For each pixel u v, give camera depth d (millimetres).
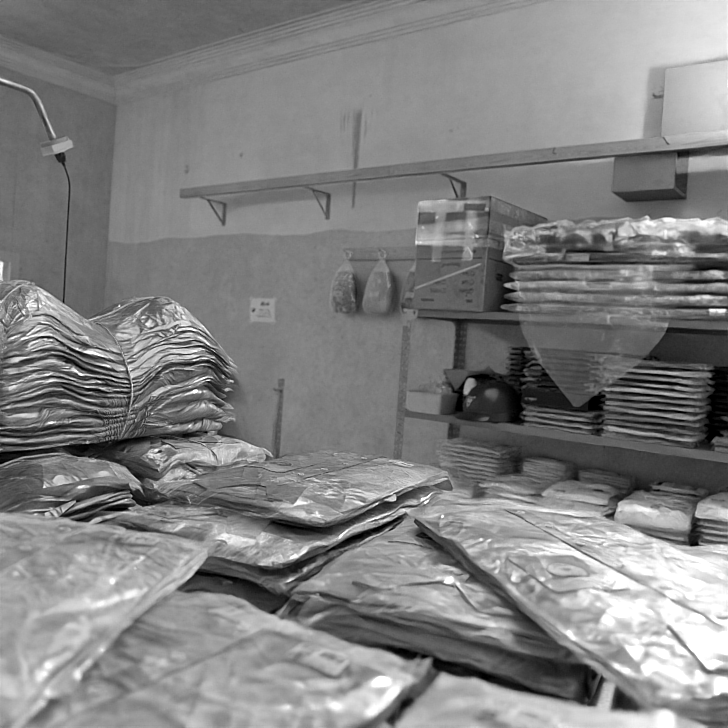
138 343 1345
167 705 467
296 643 577
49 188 4825
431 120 3565
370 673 544
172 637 573
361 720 484
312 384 4012
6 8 3956
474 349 3405
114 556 682
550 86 3190
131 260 5043
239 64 4353
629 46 2980
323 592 725
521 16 3278
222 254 4473
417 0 3505
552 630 605
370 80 3797
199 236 4607
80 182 5005
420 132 3603
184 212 4701
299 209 4089
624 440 2490
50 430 1159
